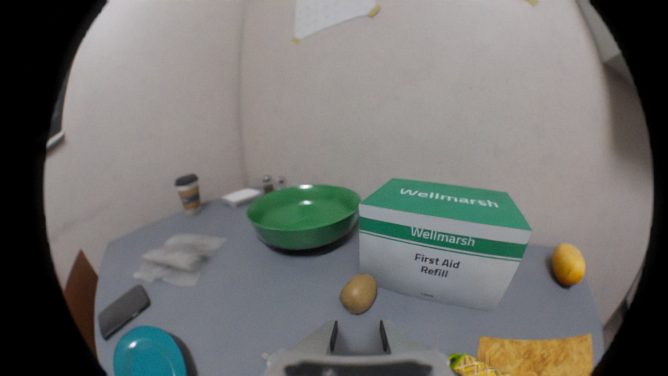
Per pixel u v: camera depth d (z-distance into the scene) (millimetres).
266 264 294
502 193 229
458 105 304
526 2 113
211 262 280
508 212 170
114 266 165
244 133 737
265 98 600
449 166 350
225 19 499
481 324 152
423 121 354
